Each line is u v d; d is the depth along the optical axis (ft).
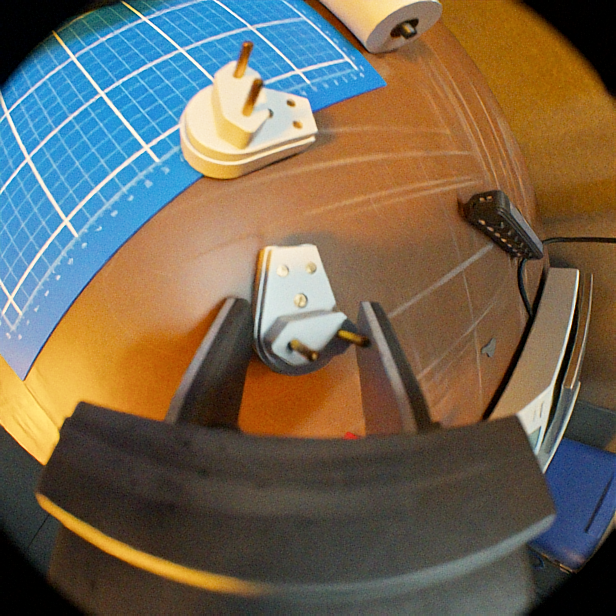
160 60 0.224
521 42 0.344
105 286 0.273
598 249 0.722
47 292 0.225
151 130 0.255
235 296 0.356
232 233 0.341
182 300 0.324
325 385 0.442
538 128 0.639
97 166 0.231
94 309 0.269
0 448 1.294
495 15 0.309
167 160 0.276
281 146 0.291
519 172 0.781
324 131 0.374
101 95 0.200
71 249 0.236
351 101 0.386
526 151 0.792
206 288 0.336
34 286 0.212
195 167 0.286
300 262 0.316
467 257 0.590
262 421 0.399
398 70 0.426
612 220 0.551
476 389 0.725
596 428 1.225
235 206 0.336
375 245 0.448
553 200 0.840
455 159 0.537
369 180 0.425
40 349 0.226
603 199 0.545
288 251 0.308
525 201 0.816
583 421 1.398
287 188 0.364
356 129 0.399
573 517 0.598
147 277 0.299
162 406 0.326
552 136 0.603
